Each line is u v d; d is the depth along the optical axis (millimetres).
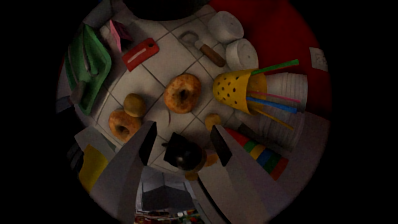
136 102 147
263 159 121
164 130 220
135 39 143
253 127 208
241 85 145
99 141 200
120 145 177
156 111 203
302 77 90
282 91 157
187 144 194
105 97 143
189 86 190
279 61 180
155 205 553
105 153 215
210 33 208
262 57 236
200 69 222
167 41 175
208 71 231
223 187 204
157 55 176
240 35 180
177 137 217
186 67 208
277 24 84
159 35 164
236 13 157
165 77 195
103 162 184
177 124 230
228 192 177
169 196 723
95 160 141
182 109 190
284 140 109
